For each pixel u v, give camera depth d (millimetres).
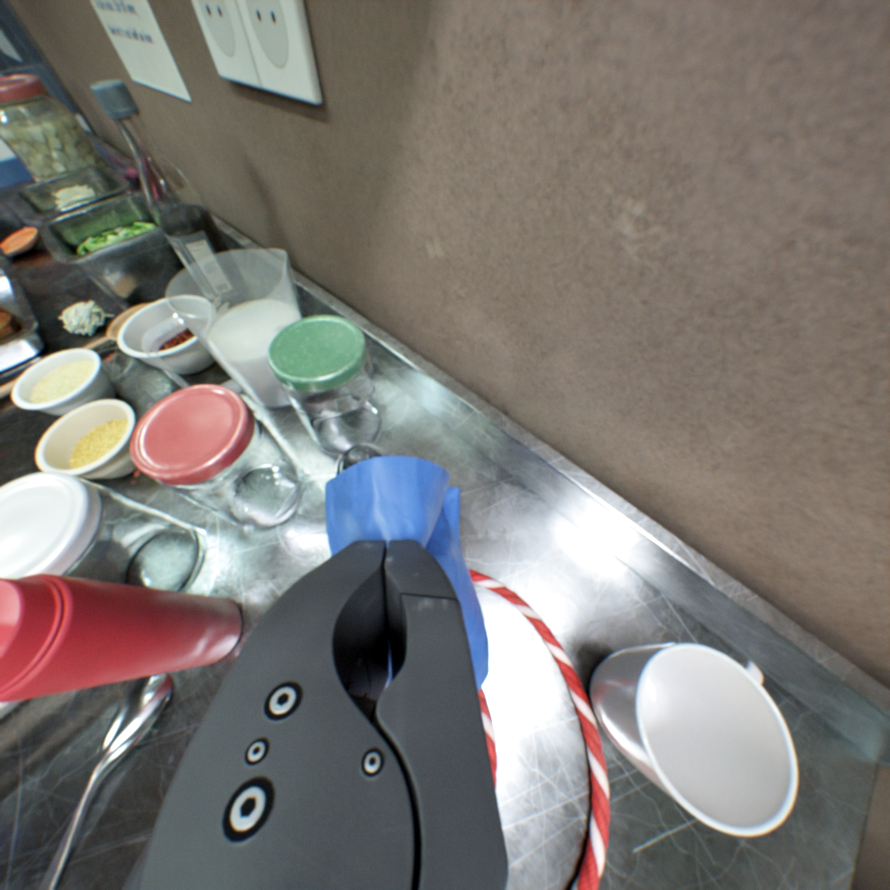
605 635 260
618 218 158
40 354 442
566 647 257
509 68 149
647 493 263
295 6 196
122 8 346
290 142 298
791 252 123
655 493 257
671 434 214
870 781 210
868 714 194
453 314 295
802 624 231
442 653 80
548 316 225
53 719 233
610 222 162
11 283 467
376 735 63
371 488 177
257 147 342
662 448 226
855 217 107
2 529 181
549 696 240
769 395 159
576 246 181
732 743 183
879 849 343
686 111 119
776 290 133
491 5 138
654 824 203
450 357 342
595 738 219
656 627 263
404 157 223
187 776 56
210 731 63
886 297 113
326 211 329
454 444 357
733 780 170
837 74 93
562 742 226
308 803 53
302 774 57
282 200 377
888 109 90
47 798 211
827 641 224
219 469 210
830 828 199
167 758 222
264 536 306
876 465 145
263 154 342
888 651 196
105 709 237
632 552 269
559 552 296
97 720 233
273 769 58
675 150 128
